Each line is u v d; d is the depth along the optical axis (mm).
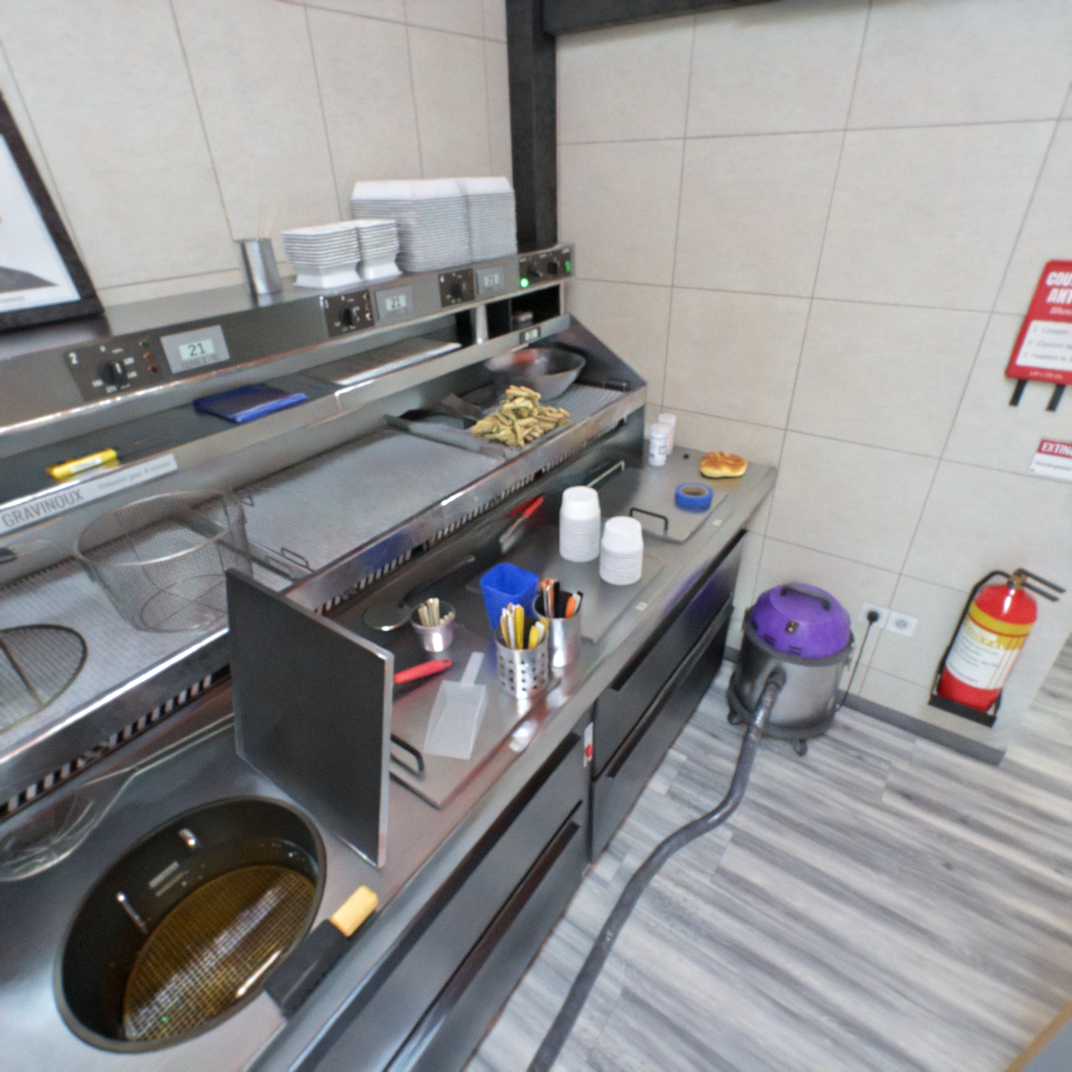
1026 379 1581
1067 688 2416
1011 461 1705
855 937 1670
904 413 1805
